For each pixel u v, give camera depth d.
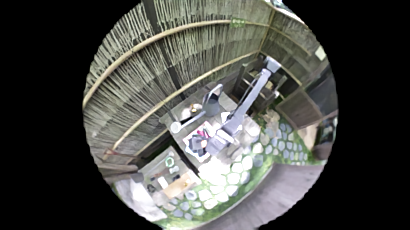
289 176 0.632
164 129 1.153
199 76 0.883
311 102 0.847
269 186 0.779
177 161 0.619
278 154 1.264
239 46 0.903
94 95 0.202
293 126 1.455
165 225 0.502
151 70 0.466
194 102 0.774
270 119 1.594
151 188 0.448
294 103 1.199
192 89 0.961
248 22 0.567
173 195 0.467
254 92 0.340
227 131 0.341
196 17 0.358
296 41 0.620
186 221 0.658
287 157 1.210
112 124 0.418
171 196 0.459
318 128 1.430
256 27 0.744
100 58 0.140
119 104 0.407
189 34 0.446
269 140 1.402
